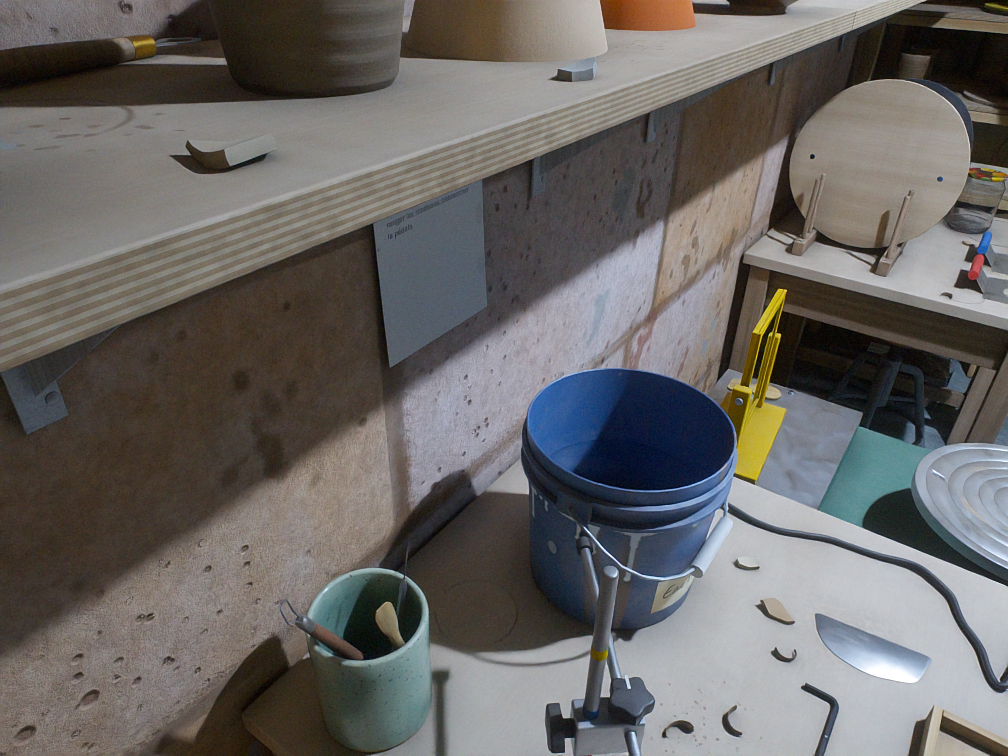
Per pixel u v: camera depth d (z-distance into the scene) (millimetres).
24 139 236
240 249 190
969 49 2365
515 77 346
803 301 1566
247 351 531
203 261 182
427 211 639
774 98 1416
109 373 447
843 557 822
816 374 2375
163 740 591
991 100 1828
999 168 1872
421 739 629
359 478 693
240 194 196
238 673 641
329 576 706
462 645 711
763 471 1195
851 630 736
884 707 665
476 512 869
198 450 522
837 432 1291
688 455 783
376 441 697
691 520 644
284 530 628
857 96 1474
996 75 2084
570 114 306
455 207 670
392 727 604
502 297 802
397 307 646
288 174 211
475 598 760
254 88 301
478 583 777
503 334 830
